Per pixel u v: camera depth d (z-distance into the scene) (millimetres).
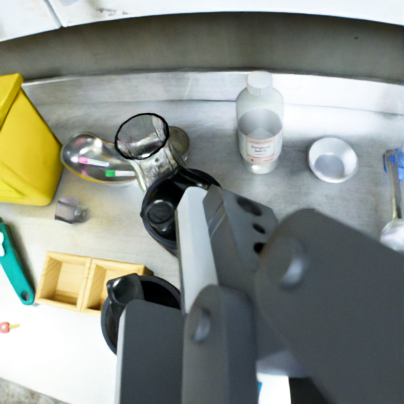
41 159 550
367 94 540
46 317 521
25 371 488
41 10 203
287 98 596
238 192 555
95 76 608
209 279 57
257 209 74
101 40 534
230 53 533
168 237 332
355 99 559
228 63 557
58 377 478
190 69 573
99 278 507
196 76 578
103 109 674
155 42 530
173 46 535
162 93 636
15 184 501
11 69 617
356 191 524
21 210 611
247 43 506
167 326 101
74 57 579
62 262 547
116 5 199
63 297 524
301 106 604
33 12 205
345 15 180
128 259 539
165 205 313
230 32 490
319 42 475
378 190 519
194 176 327
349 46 468
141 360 86
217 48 527
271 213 74
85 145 631
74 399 462
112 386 464
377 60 479
